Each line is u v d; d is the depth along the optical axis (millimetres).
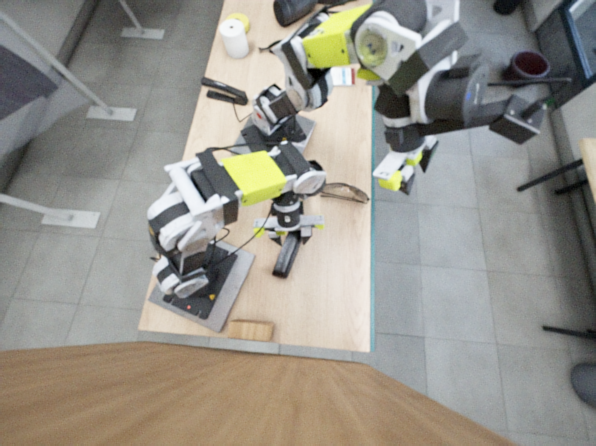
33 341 1401
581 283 1494
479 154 1761
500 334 1410
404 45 227
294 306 592
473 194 1669
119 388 200
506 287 1487
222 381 257
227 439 130
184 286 449
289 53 341
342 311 588
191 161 291
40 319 1436
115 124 1840
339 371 400
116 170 1725
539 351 1384
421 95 256
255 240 640
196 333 574
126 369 270
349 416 185
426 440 154
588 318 1435
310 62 338
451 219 1616
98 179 1704
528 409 1302
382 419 186
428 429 174
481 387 1332
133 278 1505
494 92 1926
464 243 1568
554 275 1508
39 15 1802
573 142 1678
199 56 2039
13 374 211
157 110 1877
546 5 1974
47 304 1460
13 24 1230
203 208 266
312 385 279
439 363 1366
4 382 188
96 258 1542
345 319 583
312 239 641
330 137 733
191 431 136
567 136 1718
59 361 278
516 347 1390
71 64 2015
